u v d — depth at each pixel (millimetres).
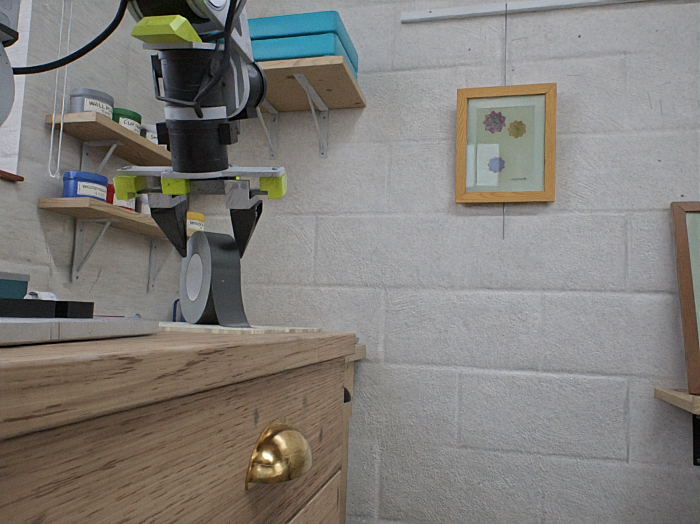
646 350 1307
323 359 524
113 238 1316
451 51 1489
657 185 1334
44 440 204
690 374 1176
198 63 493
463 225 1437
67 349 229
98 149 1260
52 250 1131
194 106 491
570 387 1338
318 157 1551
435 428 1405
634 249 1336
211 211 1615
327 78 1350
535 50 1436
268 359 389
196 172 522
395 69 1524
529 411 1355
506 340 1387
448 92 1480
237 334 460
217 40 505
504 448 1360
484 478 1367
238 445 366
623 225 1347
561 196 1386
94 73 1243
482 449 1374
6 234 1020
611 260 1345
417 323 1443
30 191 1074
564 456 1328
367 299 1479
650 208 1335
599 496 1301
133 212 1188
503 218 1402
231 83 539
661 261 1319
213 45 500
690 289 1229
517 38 1450
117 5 1318
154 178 1472
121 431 247
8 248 1026
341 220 1517
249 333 463
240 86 545
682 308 1221
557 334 1357
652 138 1348
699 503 1252
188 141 512
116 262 1325
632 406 1306
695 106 1334
